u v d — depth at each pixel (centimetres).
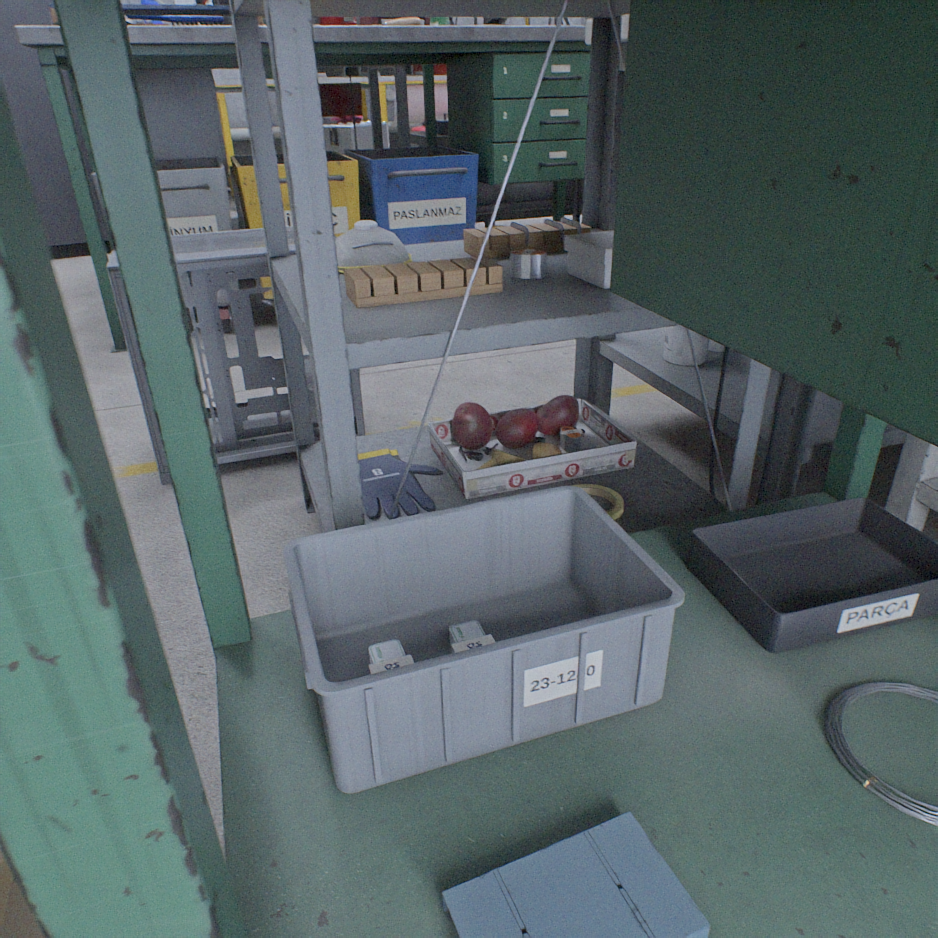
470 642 68.7
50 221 337.0
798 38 42.5
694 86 51.9
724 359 111.8
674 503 111.9
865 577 80.9
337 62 248.9
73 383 15.0
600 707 62.8
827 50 40.7
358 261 104.1
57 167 329.9
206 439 63.4
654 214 59.3
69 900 18.2
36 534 13.9
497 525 75.1
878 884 50.5
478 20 499.5
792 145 44.3
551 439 132.4
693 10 50.6
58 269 326.9
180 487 64.6
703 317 55.5
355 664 70.3
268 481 146.0
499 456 118.4
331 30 199.6
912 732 62.1
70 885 18.0
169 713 19.2
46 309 13.9
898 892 50.0
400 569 73.5
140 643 17.0
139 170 52.9
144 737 16.8
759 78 45.9
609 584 71.9
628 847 51.0
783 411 107.5
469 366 203.0
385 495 114.6
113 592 15.2
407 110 278.5
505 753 61.1
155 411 61.0
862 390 42.5
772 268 47.7
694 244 55.0
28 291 12.8
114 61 49.6
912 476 101.1
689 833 54.2
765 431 115.4
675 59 53.4
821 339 44.8
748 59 46.5
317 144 66.9
